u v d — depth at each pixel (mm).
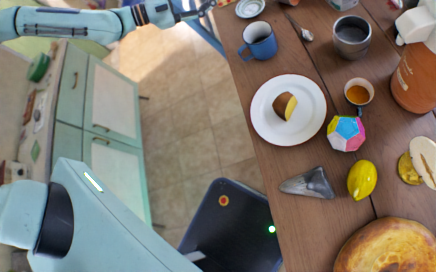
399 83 382
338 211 436
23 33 429
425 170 319
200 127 1580
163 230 1509
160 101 1818
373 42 479
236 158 1407
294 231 466
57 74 1042
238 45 657
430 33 225
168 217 1515
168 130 1701
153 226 1429
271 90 565
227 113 1514
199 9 533
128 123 1488
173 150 1634
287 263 454
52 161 899
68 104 1075
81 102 1163
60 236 379
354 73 487
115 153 1289
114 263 333
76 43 2112
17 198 344
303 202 474
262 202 1012
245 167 1366
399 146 408
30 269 722
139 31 2254
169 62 1895
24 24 411
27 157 970
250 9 663
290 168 506
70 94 1104
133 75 2078
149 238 363
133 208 1264
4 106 1053
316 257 431
